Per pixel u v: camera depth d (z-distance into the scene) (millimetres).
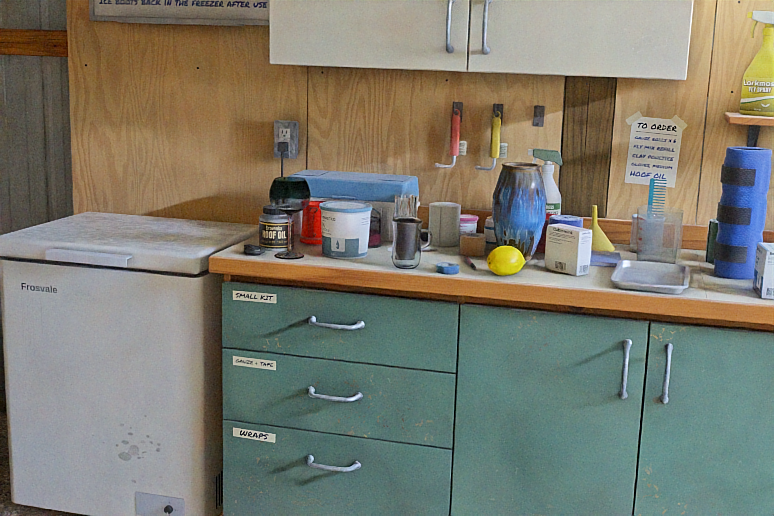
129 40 3145
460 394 2456
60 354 2764
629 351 2329
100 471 2806
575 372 2371
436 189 2987
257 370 2585
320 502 2614
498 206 2540
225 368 2607
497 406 2438
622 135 2820
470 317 2411
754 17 2577
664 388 2281
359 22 2624
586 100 2825
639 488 2387
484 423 2455
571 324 2351
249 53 3052
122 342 2706
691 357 2295
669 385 2320
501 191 2533
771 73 2561
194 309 2635
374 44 2625
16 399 2830
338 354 2518
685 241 2816
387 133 2992
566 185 2886
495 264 2377
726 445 2314
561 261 2456
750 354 2260
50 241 2706
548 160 2774
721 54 2712
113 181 3256
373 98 2982
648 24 2443
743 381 2276
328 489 2600
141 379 2713
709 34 2710
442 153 2961
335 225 2523
